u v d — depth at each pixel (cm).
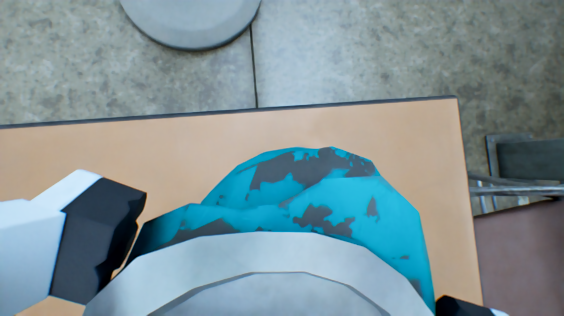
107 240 5.7
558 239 69.5
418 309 5.9
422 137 40.7
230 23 104.5
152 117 37.6
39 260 5.5
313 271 5.4
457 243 40.1
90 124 36.6
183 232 6.5
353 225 6.8
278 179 8.7
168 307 5.1
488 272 67.2
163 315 5.2
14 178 35.3
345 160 8.6
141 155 37.0
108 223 5.7
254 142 38.4
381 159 39.9
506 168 113.2
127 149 36.8
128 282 5.2
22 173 35.5
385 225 6.9
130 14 102.8
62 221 5.6
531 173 104.1
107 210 6.0
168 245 6.1
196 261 5.3
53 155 36.0
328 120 39.6
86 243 5.7
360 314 5.9
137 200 6.7
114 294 5.2
